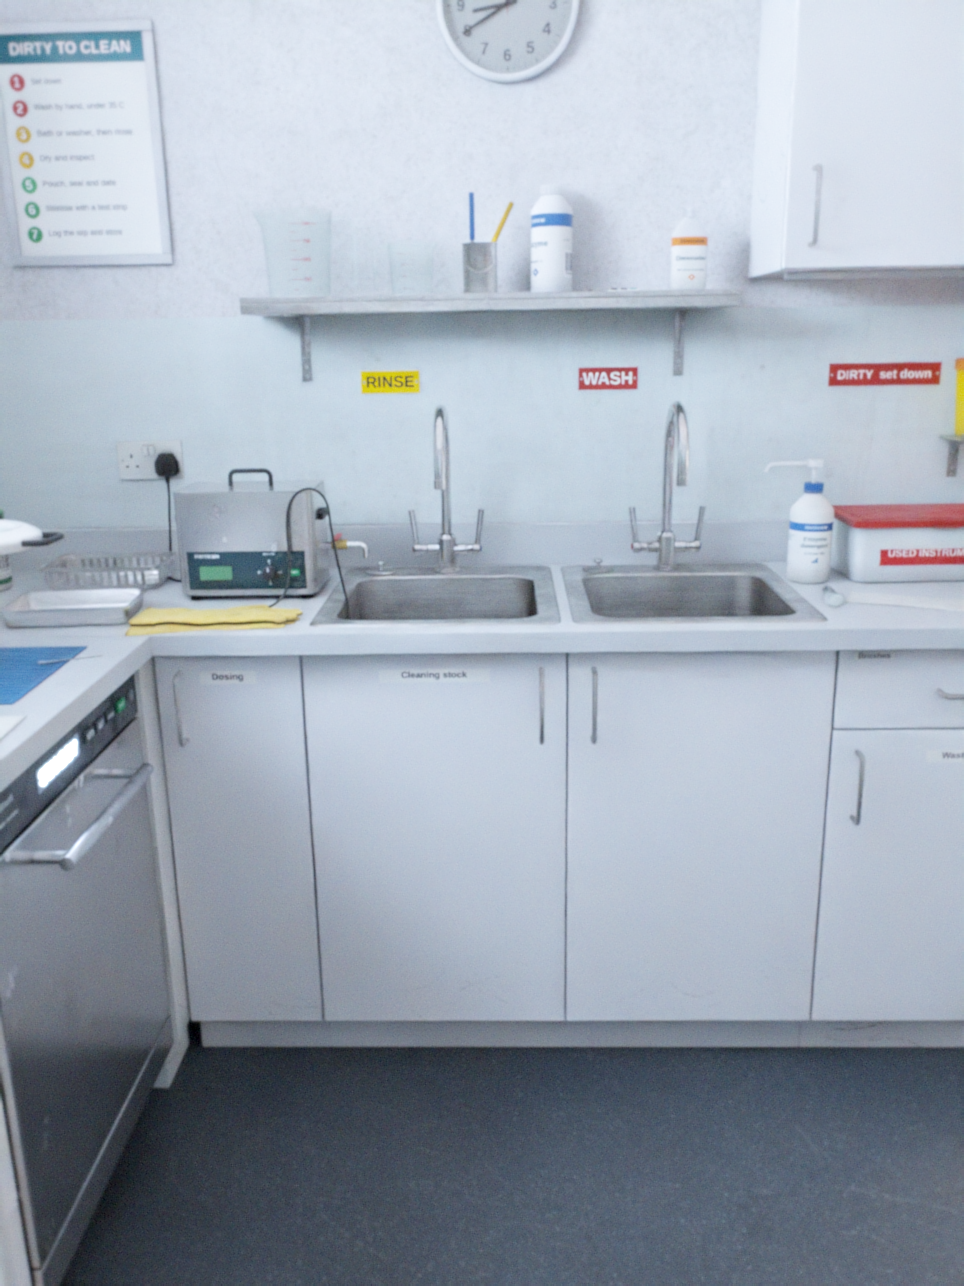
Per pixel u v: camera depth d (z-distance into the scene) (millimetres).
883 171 1948
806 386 2342
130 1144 1962
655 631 1867
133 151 2240
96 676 1661
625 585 2309
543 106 2207
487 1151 1930
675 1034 2198
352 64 2194
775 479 2398
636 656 1922
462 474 2411
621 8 2155
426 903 2064
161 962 2010
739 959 2081
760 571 2309
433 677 1941
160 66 2203
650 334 2321
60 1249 1551
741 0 2147
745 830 2008
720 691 1936
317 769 1994
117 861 1790
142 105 2216
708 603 2313
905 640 1861
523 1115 2019
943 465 2381
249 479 2425
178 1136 1980
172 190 2267
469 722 1963
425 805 2009
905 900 2039
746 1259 1696
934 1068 2128
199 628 1924
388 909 2069
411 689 1948
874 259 1989
